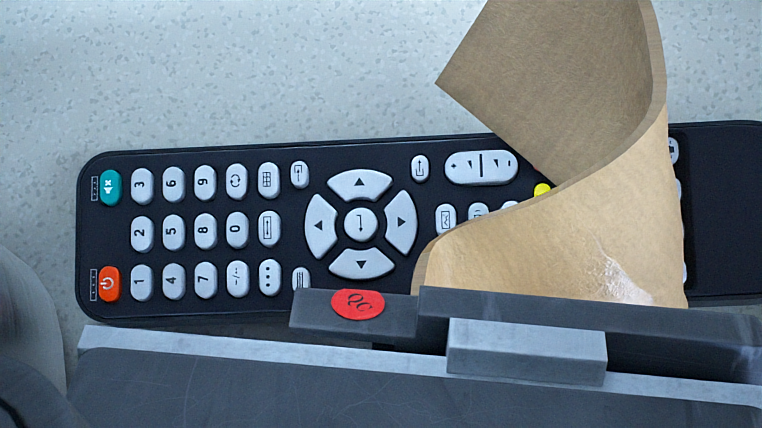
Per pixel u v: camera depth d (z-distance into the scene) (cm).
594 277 32.4
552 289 32.8
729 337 19.8
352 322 20.2
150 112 39.7
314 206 36.4
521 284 33.2
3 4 40.7
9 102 40.1
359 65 39.3
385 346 20.4
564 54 34.2
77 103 39.9
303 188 36.7
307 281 36.1
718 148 35.8
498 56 35.3
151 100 39.7
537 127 35.4
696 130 35.9
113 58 40.1
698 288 35.2
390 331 20.1
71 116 39.9
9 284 34.3
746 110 38.0
